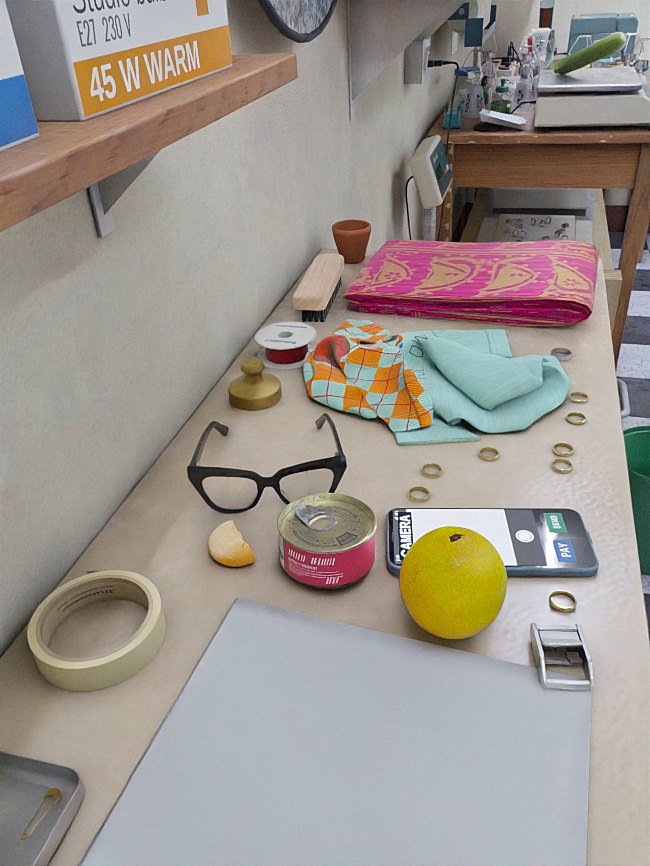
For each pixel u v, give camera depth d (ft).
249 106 2.873
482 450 2.329
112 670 1.626
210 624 1.786
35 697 1.636
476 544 1.605
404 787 1.401
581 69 6.880
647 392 7.600
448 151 6.781
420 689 1.584
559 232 7.922
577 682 1.562
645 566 5.373
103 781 1.459
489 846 1.303
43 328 1.777
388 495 2.173
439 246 3.667
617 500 2.100
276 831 1.345
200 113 1.373
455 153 6.799
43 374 1.795
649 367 8.036
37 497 1.822
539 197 9.014
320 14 3.159
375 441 2.417
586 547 1.902
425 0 3.967
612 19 9.367
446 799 1.377
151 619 1.705
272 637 1.722
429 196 5.704
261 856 1.310
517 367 2.499
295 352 2.885
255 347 3.054
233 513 2.140
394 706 1.551
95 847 1.342
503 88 6.844
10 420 1.695
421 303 3.179
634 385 7.732
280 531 1.830
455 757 1.447
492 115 6.592
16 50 1.023
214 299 2.734
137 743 1.525
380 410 2.507
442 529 1.657
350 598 1.833
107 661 1.609
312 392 2.613
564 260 3.315
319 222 3.976
